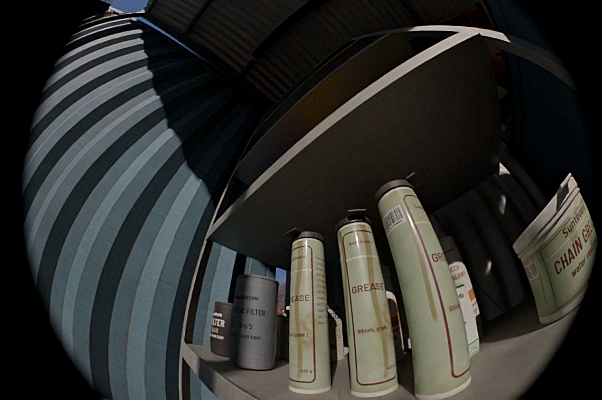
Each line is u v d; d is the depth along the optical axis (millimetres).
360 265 197
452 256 246
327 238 514
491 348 71
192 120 818
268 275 762
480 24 413
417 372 77
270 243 533
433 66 172
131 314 267
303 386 123
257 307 275
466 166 311
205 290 537
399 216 169
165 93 706
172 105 742
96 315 142
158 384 162
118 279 287
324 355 156
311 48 1186
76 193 212
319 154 301
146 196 486
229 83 1332
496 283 244
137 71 557
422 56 165
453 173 329
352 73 456
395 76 187
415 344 96
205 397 249
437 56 145
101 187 332
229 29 995
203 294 522
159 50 716
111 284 252
